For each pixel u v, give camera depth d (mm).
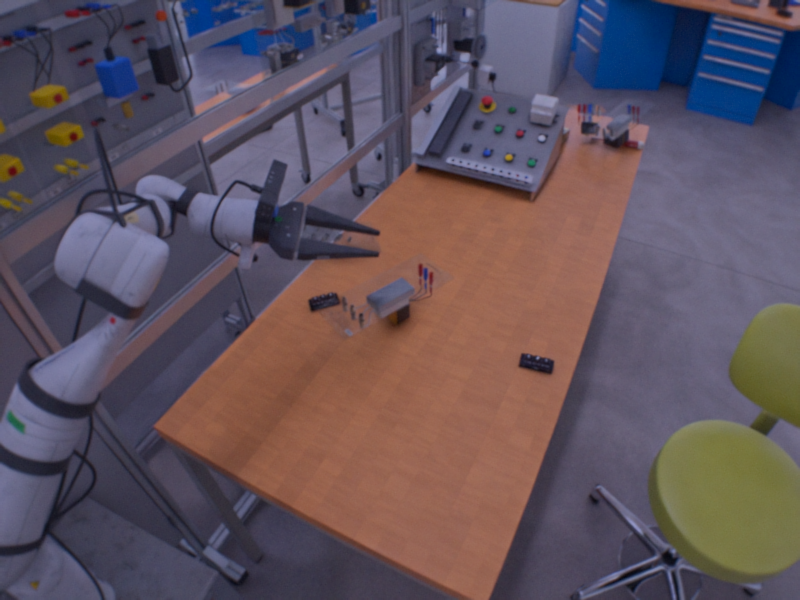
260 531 1597
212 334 2246
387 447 955
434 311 1219
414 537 828
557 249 1386
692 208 2929
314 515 858
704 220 2837
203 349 2181
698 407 1901
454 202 1564
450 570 786
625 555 1506
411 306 1233
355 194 3034
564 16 3826
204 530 1596
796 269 2505
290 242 816
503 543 816
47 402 511
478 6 1723
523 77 4079
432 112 3951
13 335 722
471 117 1713
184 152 1505
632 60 4160
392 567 843
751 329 1099
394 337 1160
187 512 1641
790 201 3007
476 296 1254
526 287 1275
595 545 1536
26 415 509
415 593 1452
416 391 1049
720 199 3008
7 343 716
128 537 858
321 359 1117
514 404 1020
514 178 1536
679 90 4391
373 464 930
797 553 952
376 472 918
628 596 1413
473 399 1032
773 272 2489
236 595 910
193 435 977
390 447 955
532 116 1623
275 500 894
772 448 1141
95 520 879
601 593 1347
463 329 1174
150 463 1775
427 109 3916
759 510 1023
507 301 1239
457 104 1717
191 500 1673
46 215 730
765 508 1025
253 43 5102
